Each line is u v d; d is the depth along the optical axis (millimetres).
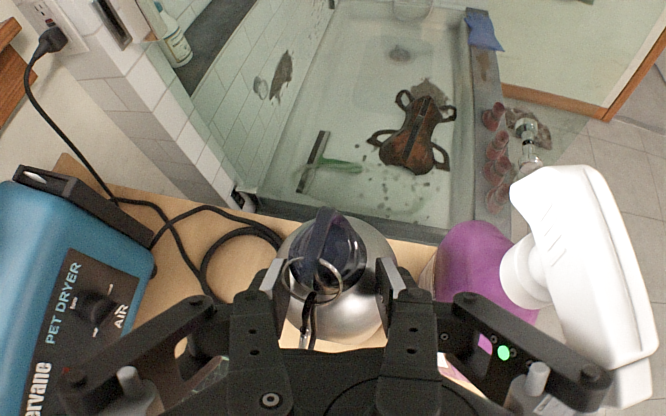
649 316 66
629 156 1340
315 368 70
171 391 77
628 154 1346
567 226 90
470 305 94
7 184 241
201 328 95
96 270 259
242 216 397
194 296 100
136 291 321
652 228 1143
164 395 74
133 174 545
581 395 50
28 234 202
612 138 1404
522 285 118
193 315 90
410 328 76
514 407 60
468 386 279
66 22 263
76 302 235
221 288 357
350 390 62
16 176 260
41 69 313
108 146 472
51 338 204
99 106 432
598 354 70
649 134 1387
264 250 373
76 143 405
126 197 434
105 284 272
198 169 565
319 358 74
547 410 54
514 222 1271
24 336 178
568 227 90
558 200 95
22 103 298
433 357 63
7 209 220
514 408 60
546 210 103
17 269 188
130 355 67
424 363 62
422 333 73
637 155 1336
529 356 66
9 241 202
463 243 195
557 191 95
